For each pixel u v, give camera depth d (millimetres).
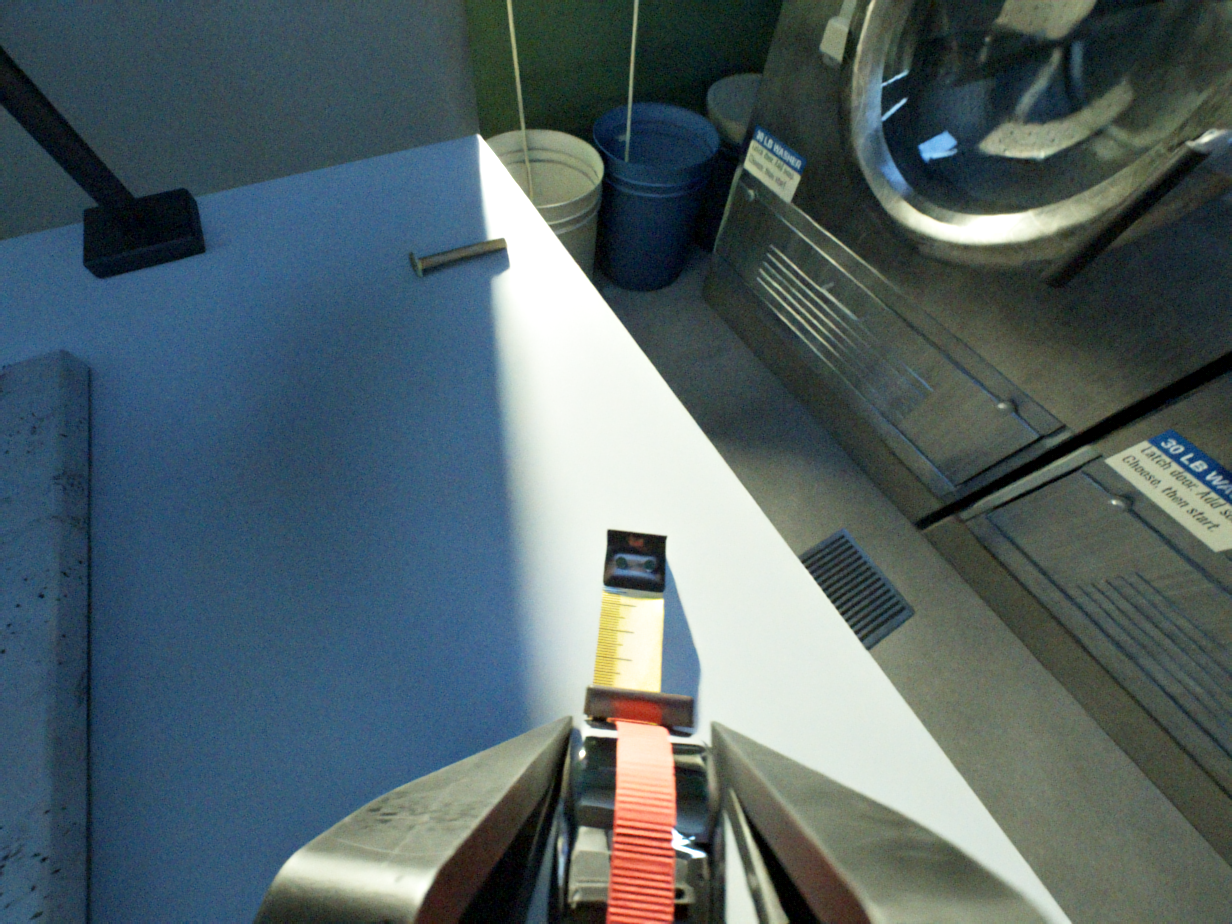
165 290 276
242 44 358
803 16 747
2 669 161
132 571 194
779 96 843
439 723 171
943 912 51
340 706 172
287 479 218
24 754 149
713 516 217
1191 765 712
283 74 383
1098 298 576
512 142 1072
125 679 174
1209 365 679
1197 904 701
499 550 204
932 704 824
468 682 178
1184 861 726
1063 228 541
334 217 317
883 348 858
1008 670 857
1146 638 676
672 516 216
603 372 258
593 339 270
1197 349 521
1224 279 484
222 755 163
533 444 232
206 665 177
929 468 876
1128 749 787
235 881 147
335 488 216
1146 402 719
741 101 1171
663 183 1038
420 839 63
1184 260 502
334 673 178
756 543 211
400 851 60
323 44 381
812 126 811
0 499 191
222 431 229
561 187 1165
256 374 248
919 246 692
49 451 203
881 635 876
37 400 216
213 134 392
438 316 274
